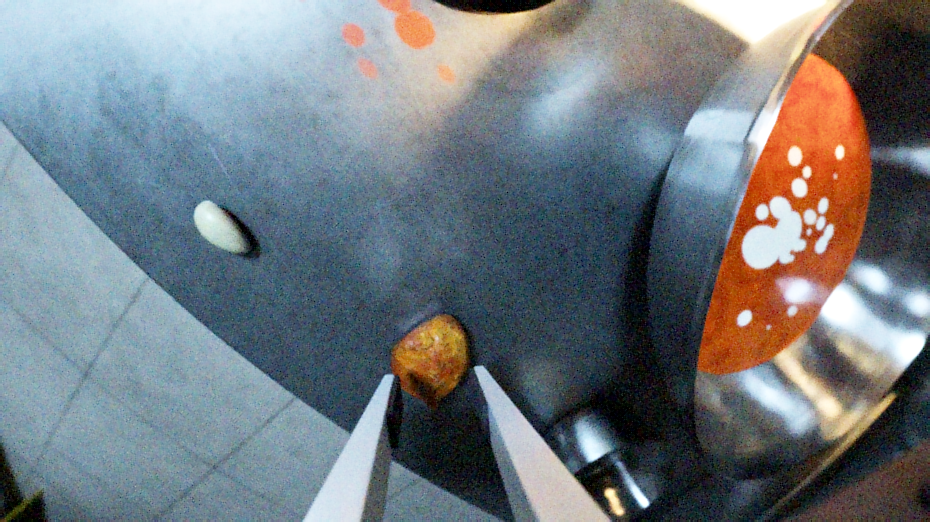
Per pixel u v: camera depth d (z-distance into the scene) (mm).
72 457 1178
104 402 1112
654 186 170
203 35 121
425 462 208
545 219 168
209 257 151
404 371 159
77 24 108
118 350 1056
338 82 137
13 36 102
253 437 1244
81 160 127
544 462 70
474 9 130
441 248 165
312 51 131
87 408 1110
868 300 164
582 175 163
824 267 170
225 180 142
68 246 917
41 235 887
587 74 149
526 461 72
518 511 69
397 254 163
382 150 148
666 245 115
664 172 169
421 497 1464
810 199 152
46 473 1192
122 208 137
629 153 163
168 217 142
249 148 139
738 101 91
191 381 1133
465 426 202
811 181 149
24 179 822
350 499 62
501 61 143
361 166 149
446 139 150
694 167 104
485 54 141
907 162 136
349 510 59
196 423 1193
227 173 141
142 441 1192
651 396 218
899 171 142
